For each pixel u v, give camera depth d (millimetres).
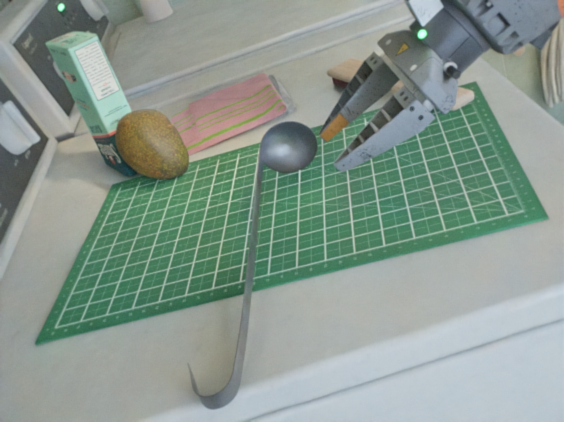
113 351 626
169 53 1342
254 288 633
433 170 706
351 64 962
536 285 528
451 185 673
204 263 695
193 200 818
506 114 762
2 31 1140
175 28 1492
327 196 729
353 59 975
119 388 581
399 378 541
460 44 613
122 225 821
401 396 548
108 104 894
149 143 852
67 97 1222
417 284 572
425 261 594
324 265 629
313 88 1000
